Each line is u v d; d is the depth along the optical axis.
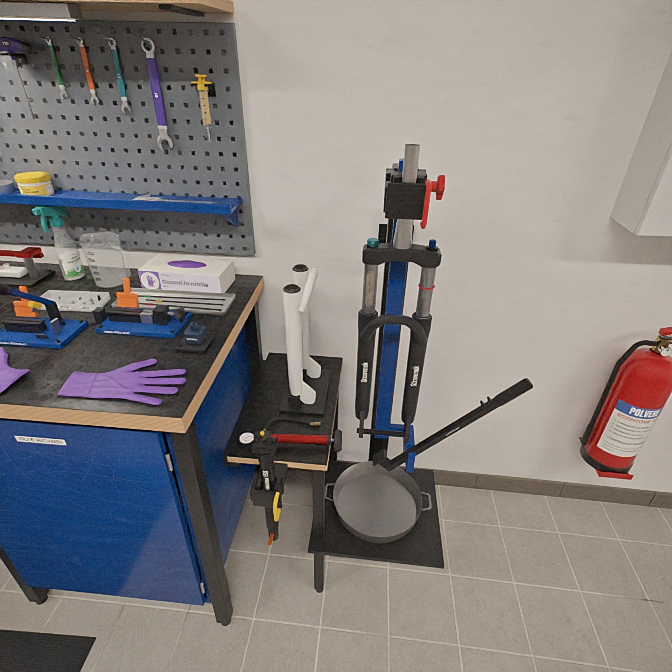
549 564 1.525
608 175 1.128
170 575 1.184
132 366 0.951
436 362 1.491
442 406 1.590
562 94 1.046
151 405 0.859
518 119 1.083
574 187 1.151
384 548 1.248
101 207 1.181
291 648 1.303
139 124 1.166
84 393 0.878
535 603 1.417
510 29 0.992
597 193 1.153
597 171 1.126
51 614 1.380
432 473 1.473
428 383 1.542
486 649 1.307
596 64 1.010
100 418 0.853
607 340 1.376
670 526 1.657
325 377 1.378
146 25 1.046
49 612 1.385
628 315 1.324
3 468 1.008
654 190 1.002
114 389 0.883
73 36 1.076
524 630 1.351
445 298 1.360
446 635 1.336
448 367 1.496
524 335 1.398
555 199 1.172
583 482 1.713
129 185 1.257
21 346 1.028
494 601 1.420
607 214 1.178
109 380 0.907
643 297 1.290
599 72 1.017
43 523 1.113
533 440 1.628
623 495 1.712
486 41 1.008
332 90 1.093
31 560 1.217
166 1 0.844
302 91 1.101
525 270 1.284
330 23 1.022
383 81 1.071
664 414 1.501
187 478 0.987
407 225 0.898
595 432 1.439
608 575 1.498
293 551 1.552
